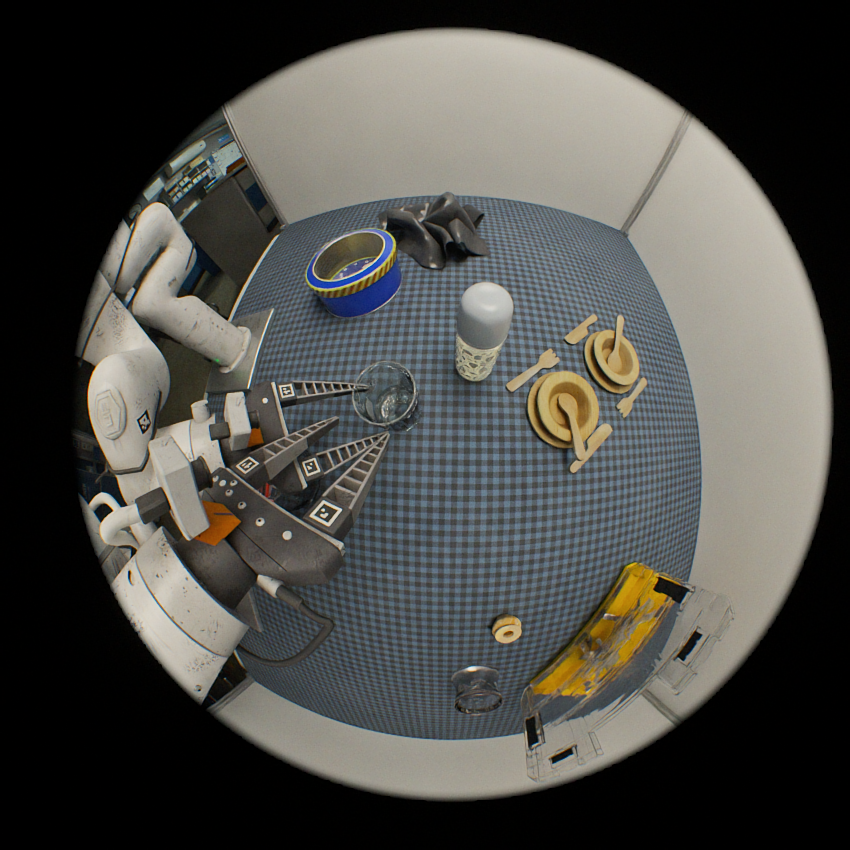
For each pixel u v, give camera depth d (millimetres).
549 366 366
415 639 267
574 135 226
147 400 59
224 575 54
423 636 269
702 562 239
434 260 414
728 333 225
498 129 266
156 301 107
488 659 255
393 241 335
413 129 271
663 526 303
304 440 184
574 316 400
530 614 278
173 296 146
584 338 389
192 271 1327
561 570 297
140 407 50
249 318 389
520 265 429
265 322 383
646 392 366
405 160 374
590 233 482
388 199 508
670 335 404
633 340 393
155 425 70
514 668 246
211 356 292
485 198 505
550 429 314
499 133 279
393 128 259
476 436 347
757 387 159
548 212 498
